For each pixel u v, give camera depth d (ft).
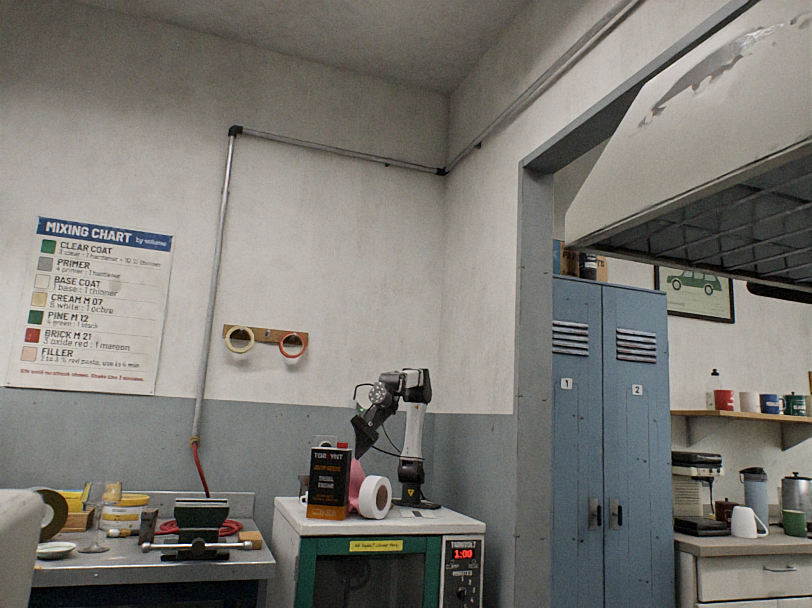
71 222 6.567
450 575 5.428
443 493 7.199
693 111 0.841
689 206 1.101
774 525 8.428
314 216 7.590
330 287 7.511
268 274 7.263
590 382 6.704
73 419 6.290
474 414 6.658
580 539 6.334
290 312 7.282
